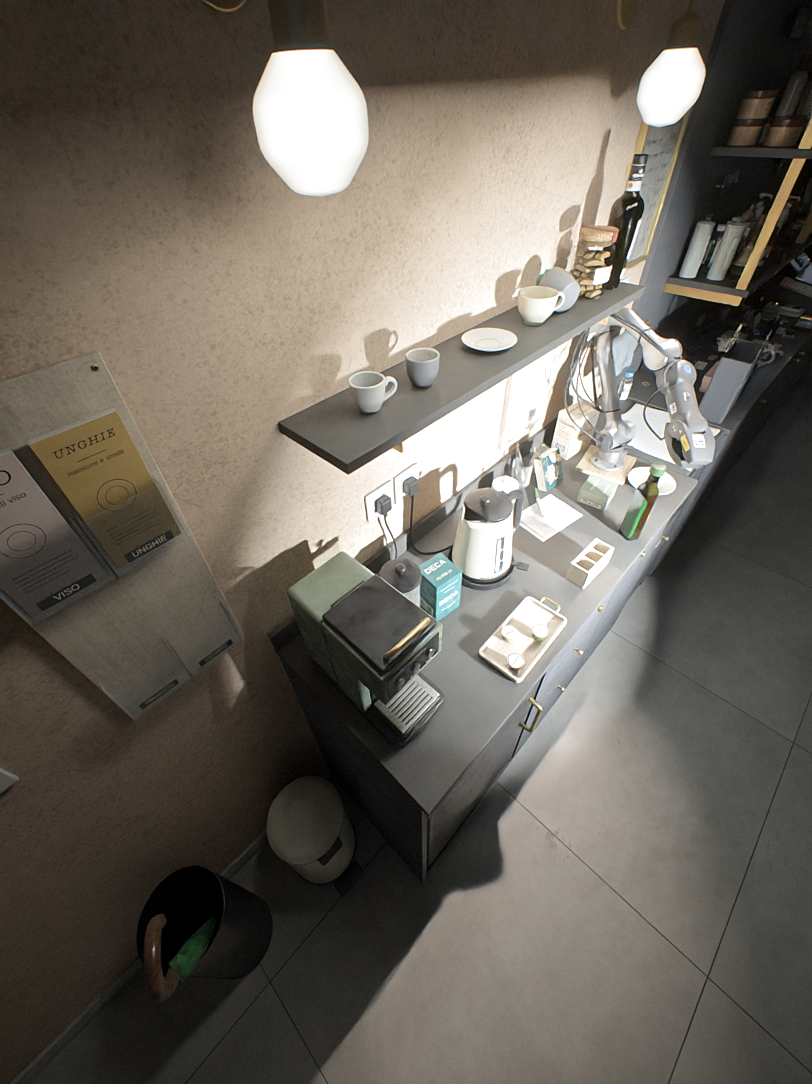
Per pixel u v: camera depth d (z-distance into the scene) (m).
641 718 1.808
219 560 0.824
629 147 1.141
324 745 1.382
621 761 1.698
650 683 1.909
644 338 1.182
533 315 0.987
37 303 0.478
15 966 0.951
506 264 1.011
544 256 1.102
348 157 0.457
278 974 1.327
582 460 1.513
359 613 0.797
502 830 1.558
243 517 0.816
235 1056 1.217
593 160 1.059
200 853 1.286
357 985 1.304
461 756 0.879
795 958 1.306
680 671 1.942
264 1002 1.287
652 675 1.934
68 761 0.795
